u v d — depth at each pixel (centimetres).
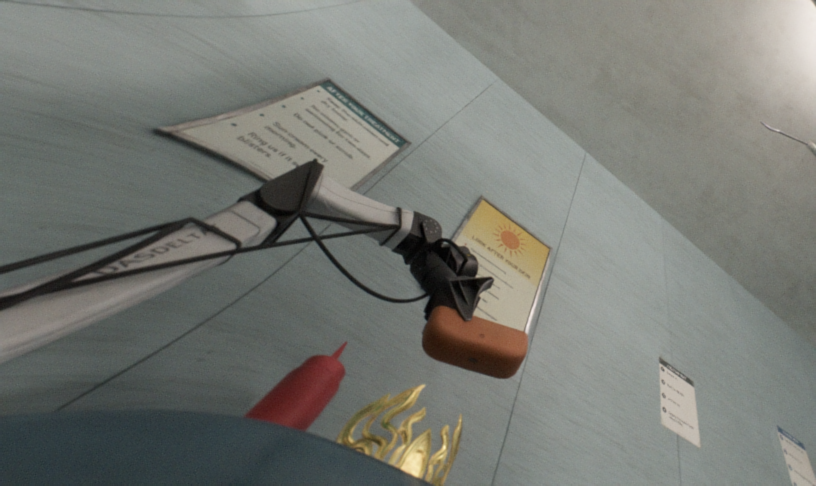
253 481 21.7
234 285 79.0
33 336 48.1
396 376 87.2
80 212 78.0
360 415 35.0
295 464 22.5
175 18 111.0
